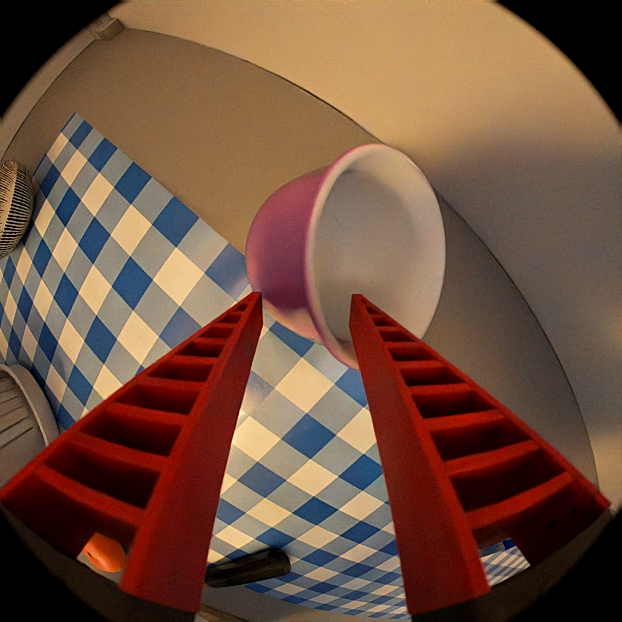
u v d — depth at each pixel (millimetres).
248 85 153
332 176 73
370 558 199
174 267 166
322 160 162
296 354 174
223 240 165
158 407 52
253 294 105
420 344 69
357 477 185
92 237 161
